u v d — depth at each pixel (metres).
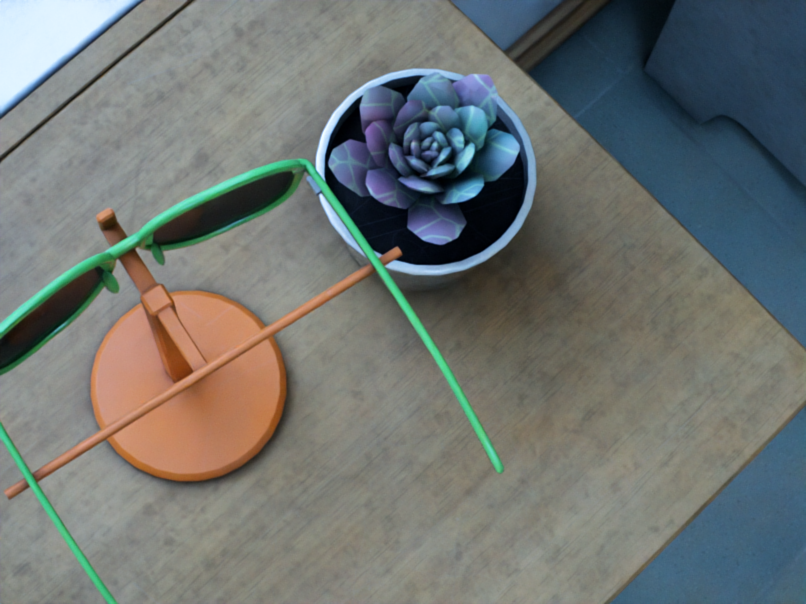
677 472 0.732
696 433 0.737
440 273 0.677
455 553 0.718
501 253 0.754
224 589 0.709
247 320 0.733
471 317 0.745
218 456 0.716
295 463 0.724
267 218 0.752
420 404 0.734
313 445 0.727
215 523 0.716
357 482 0.724
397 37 0.779
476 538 0.720
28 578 0.705
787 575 1.346
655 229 0.760
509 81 0.776
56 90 0.764
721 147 1.441
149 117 0.762
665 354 0.745
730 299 0.754
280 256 0.748
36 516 0.712
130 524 0.714
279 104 0.767
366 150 0.675
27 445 0.720
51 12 0.774
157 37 0.773
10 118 0.759
